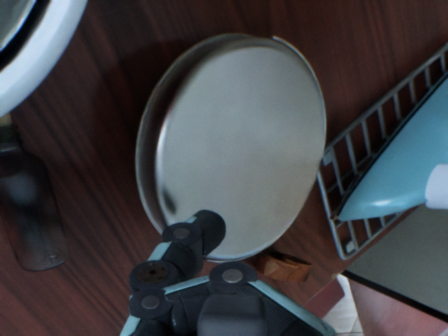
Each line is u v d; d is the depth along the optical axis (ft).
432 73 1.498
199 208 1.054
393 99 1.473
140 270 0.799
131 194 1.212
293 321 0.634
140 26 1.044
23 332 1.247
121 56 1.054
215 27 1.121
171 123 0.935
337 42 1.291
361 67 1.364
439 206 1.358
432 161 1.363
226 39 0.982
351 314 5.930
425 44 1.433
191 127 0.958
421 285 3.359
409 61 1.434
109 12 1.004
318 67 1.298
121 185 1.188
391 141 1.461
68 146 1.087
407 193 1.379
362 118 1.401
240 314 0.387
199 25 1.102
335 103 1.379
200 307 0.696
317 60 1.287
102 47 1.028
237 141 1.022
